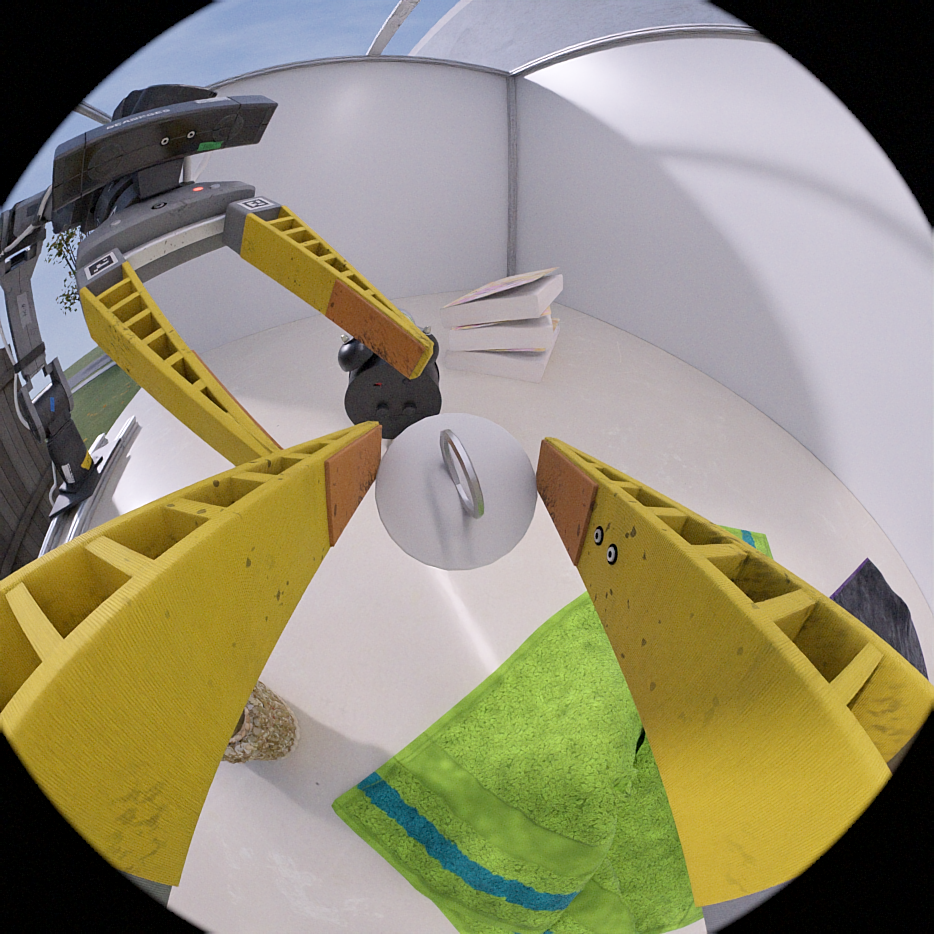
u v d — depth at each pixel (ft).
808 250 0.621
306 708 0.447
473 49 1.525
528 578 0.679
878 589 0.362
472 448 0.327
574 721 0.375
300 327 2.243
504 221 2.635
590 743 0.319
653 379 1.459
